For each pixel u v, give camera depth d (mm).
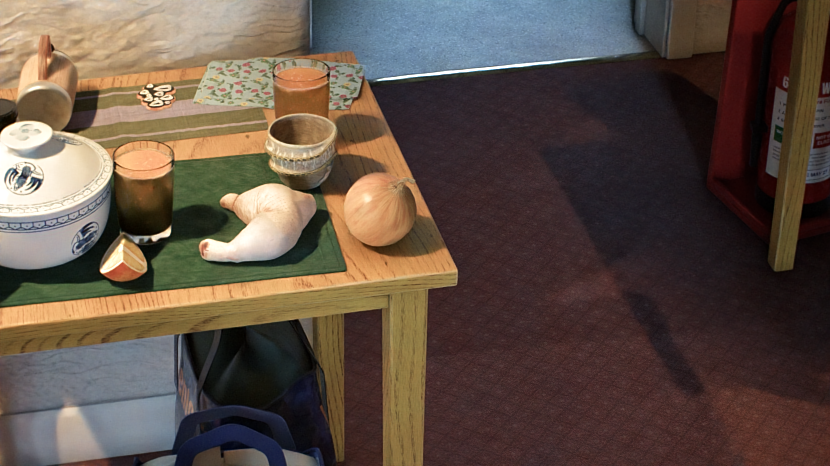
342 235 2428
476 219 3859
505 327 3542
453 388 3380
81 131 2645
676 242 3797
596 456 3221
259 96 2728
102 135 2636
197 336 2856
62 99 2602
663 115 4244
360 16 4644
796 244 3798
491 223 3847
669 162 4067
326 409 2849
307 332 3179
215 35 2836
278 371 2803
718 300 3626
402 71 4400
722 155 3924
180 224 2440
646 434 3273
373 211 2348
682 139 4153
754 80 3854
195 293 2312
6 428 3112
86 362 3098
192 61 2850
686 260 3742
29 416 3116
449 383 3393
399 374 2471
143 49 2819
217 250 2348
